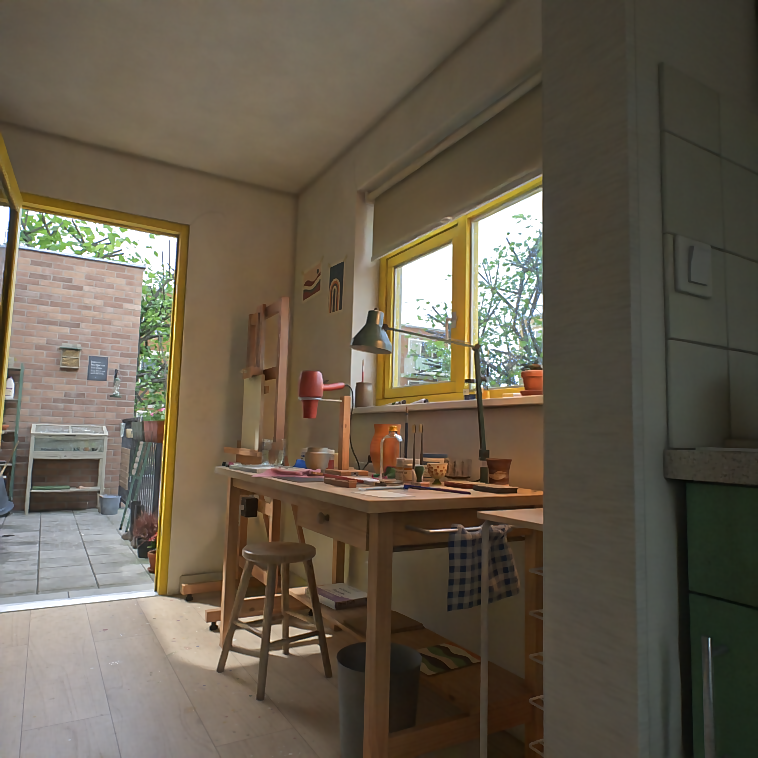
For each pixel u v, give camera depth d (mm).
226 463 2501
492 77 2105
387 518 1402
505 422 1912
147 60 2440
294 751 1650
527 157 2035
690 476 737
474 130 2324
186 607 2983
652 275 791
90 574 3622
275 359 3618
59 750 1623
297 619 2836
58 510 6442
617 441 762
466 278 2400
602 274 803
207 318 3423
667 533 765
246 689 2043
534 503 1595
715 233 864
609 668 748
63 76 2566
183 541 3261
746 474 679
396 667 1709
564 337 854
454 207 2393
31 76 2572
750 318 896
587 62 854
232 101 2724
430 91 2463
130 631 2603
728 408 847
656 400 775
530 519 1228
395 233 2799
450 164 2445
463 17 2143
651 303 785
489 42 2135
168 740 1691
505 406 1893
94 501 6734
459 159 2391
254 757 1614
